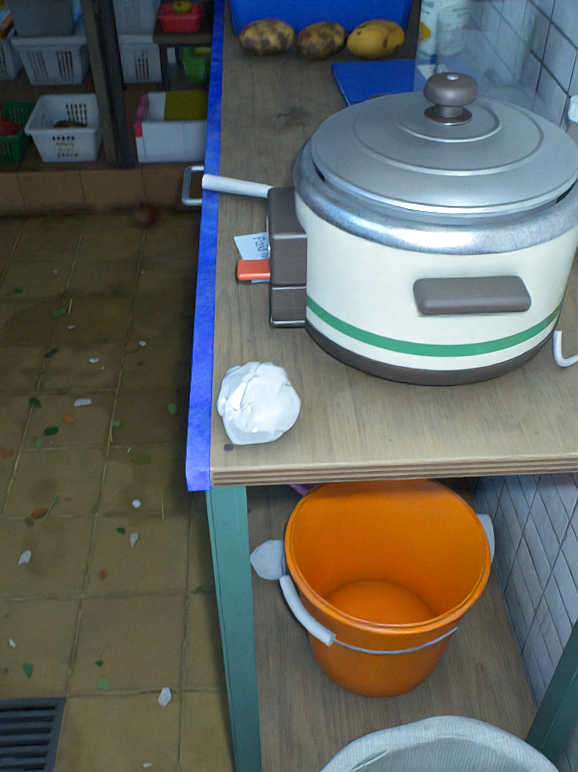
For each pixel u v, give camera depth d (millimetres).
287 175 953
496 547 1250
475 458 600
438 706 1053
